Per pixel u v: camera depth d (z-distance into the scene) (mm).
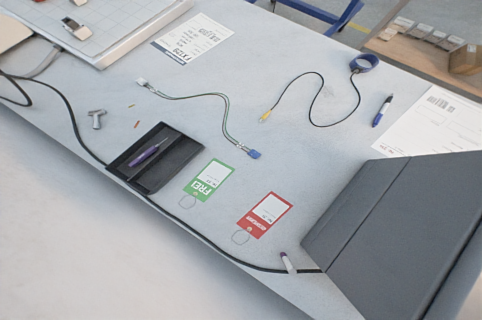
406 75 357
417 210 168
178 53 378
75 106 349
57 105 350
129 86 359
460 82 1109
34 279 130
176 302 178
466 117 332
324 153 319
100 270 165
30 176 230
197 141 296
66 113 345
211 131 332
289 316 263
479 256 113
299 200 299
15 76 253
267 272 272
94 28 363
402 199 190
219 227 289
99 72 368
